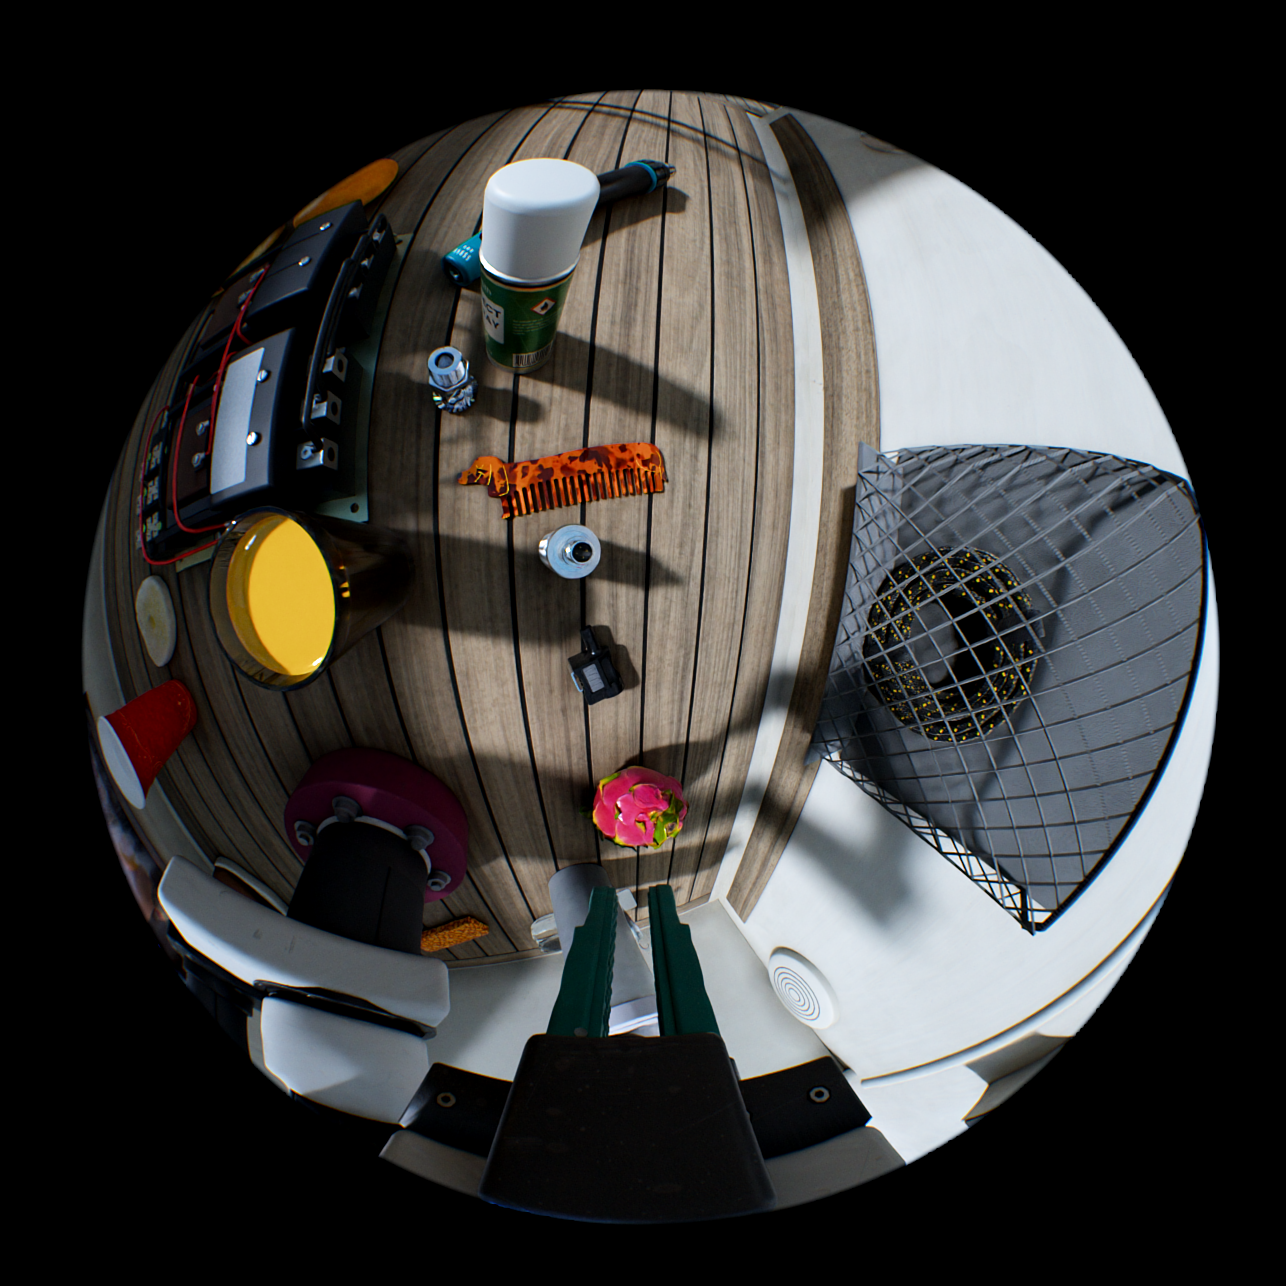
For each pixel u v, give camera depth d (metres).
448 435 0.155
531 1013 0.297
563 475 0.193
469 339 0.132
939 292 0.087
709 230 0.138
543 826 0.290
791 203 0.127
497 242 0.050
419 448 0.151
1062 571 0.093
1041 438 0.081
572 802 0.294
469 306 0.120
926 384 0.142
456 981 0.317
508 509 0.187
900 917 0.198
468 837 0.260
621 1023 0.160
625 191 0.087
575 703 0.260
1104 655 0.071
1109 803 0.056
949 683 0.180
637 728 0.293
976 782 0.155
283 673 0.083
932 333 0.115
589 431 0.191
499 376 0.152
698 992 0.061
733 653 0.309
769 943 0.384
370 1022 0.056
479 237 0.079
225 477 0.056
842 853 0.278
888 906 0.214
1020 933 0.087
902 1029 0.143
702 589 0.272
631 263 0.141
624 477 0.213
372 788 0.165
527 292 0.081
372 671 0.183
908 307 0.119
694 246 0.144
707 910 0.510
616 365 0.177
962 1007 0.099
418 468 0.155
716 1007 0.326
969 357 0.101
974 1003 0.091
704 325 0.184
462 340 0.131
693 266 0.155
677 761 0.330
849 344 0.184
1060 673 0.101
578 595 0.231
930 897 0.175
